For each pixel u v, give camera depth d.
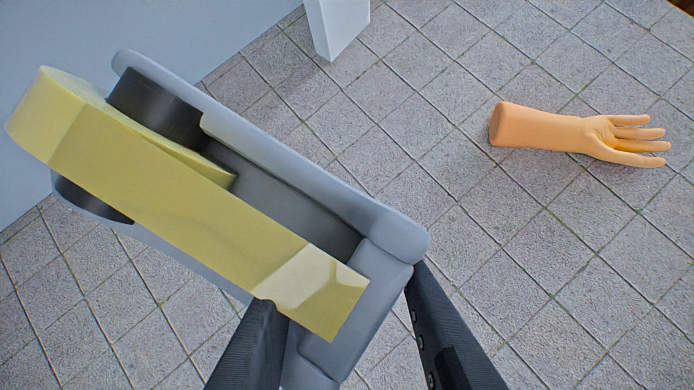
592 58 0.486
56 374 0.435
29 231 0.499
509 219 0.434
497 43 0.509
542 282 0.408
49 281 0.473
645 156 0.439
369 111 0.498
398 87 0.505
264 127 0.508
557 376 0.379
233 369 0.058
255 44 0.555
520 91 0.483
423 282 0.077
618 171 0.437
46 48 0.362
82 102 0.075
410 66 0.513
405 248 0.076
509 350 0.391
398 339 0.407
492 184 0.449
